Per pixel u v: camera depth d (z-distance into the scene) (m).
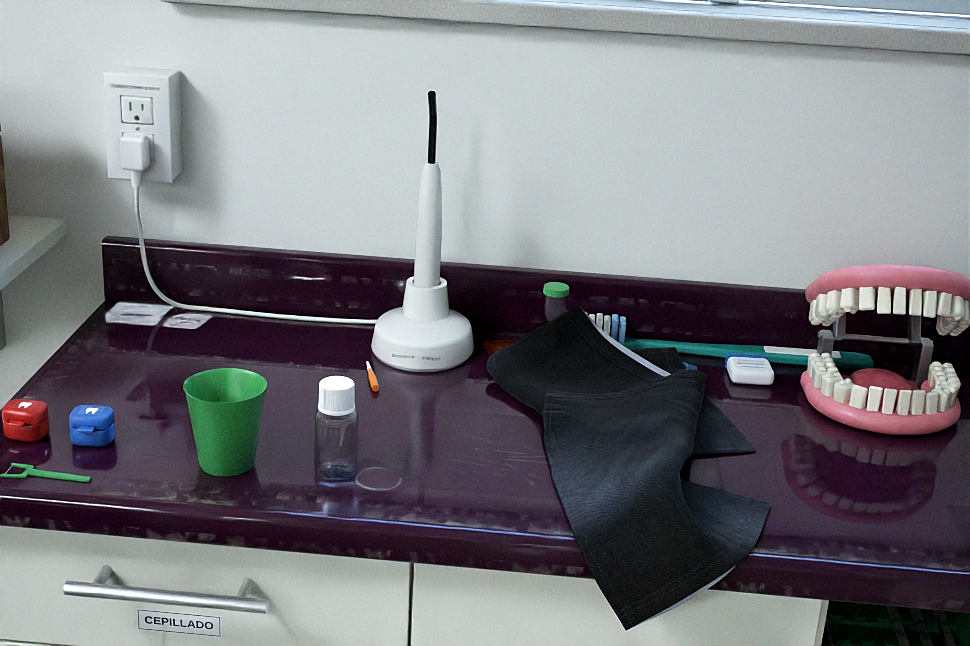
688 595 1.071
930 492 1.197
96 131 1.481
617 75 1.410
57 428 1.224
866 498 1.180
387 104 1.442
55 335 1.577
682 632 1.138
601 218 1.469
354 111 1.448
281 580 1.153
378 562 1.138
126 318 1.470
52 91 1.468
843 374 1.429
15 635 1.198
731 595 1.121
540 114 1.432
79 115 1.476
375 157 1.465
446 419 1.282
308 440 1.228
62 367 1.345
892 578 1.075
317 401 1.303
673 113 1.420
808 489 1.190
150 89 1.413
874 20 1.381
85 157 1.493
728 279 1.482
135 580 1.166
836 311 1.315
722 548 1.080
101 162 1.494
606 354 1.392
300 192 1.487
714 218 1.458
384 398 1.317
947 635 1.386
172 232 1.517
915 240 1.448
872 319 1.448
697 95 1.411
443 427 1.266
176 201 1.503
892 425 1.288
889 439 1.291
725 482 1.194
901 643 1.368
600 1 1.404
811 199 1.442
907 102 1.395
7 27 1.446
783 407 1.345
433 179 1.369
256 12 1.418
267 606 1.126
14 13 1.440
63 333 1.575
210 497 1.124
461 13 1.381
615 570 1.078
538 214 1.473
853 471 1.226
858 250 1.458
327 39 1.422
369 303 1.491
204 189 1.495
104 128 1.479
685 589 1.071
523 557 1.096
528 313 1.479
